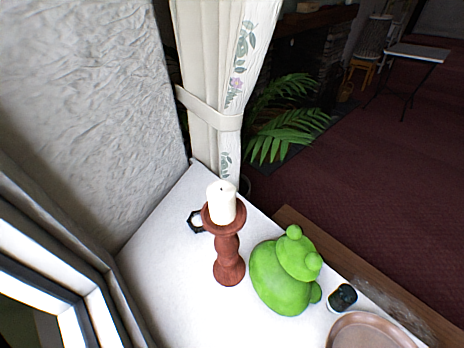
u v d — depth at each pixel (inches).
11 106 10.31
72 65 12.46
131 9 15.35
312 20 79.69
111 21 14.13
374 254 54.52
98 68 14.00
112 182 17.29
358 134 95.64
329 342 14.30
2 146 10.33
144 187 21.36
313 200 67.79
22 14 9.89
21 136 10.95
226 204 10.67
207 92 21.41
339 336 14.83
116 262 18.91
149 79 18.56
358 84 139.27
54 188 13.06
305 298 14.67
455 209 64.88
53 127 12.24
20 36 10.02
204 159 30.74
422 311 21.98
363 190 70.77
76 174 14.20
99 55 13.86
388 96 125.38
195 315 15.93
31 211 10.25
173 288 17.32
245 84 18.31
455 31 234.21
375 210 64.71
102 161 15.90
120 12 14.59
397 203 66.64
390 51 93.29
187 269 18.45
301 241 15.21
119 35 14.90
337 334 14.89
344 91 122.13
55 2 11.03
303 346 14.58
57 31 11.40
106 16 13.74
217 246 14.17
